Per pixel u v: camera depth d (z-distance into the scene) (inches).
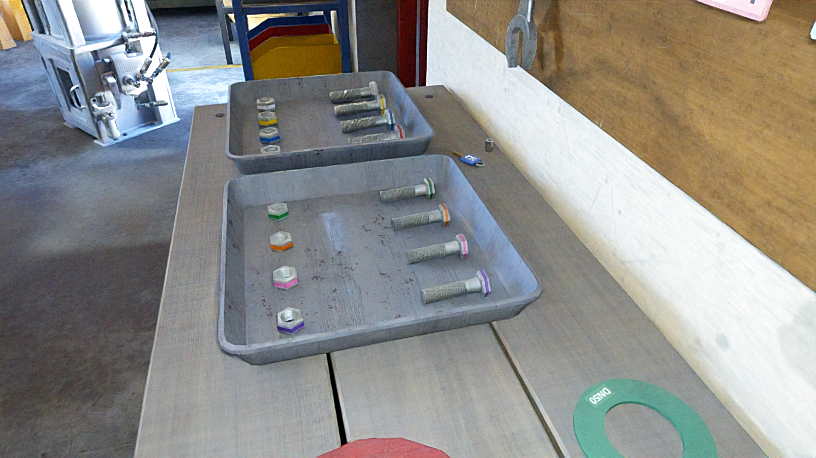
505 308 19.83
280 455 16.05
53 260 77.06
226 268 20.79
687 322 19.69
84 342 64.30
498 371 18.71
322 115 36.30
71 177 96.59
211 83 136.29
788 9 13.49
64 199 90.50
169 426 16.82
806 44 13.16
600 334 20.19
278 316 19.85
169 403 17.52
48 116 118.52
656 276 21.03
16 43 162.69
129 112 111.02
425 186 27.30
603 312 21.16
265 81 37.82
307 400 17.67
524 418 17.17
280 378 18.40
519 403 17.63
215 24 182.66
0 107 122.39
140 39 104.88
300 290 21.79
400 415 17.21
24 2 100.68
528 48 23.99
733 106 15.50
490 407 17.50
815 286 13.81
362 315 20.65
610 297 21.89
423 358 19.15
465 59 38.01
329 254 23.76
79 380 59.69
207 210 26.96
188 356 19.15
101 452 52.59
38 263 76.47
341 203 27.22
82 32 98.98
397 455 15.36
